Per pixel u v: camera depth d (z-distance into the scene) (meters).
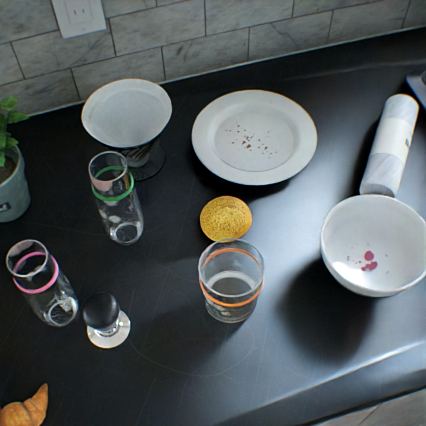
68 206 0.858
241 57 0.980
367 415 0.931
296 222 0.822
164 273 0.792
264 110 0.924
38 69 0.882
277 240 0.809
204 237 0.818
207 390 0.705
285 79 0.970
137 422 0.689
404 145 0.824
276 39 0.965
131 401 0.703
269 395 0.698
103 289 0.784
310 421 0.680
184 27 0.891
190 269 0.793
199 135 0.891
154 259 0.804
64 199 0.865
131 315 0.762
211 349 0.732
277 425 0.679
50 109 0.959
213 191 0.858
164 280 0.786
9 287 0.793
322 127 0.911
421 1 0.972
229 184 0.863
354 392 0.694
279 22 0.934
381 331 0.732
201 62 0.965
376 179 0.789
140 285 0.784
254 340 0.735
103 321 0.671
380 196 0.760
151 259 0.804
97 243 0.822
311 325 0.742
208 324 0.750
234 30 0.924
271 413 0.687
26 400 0.684
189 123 0.929
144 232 0.827
